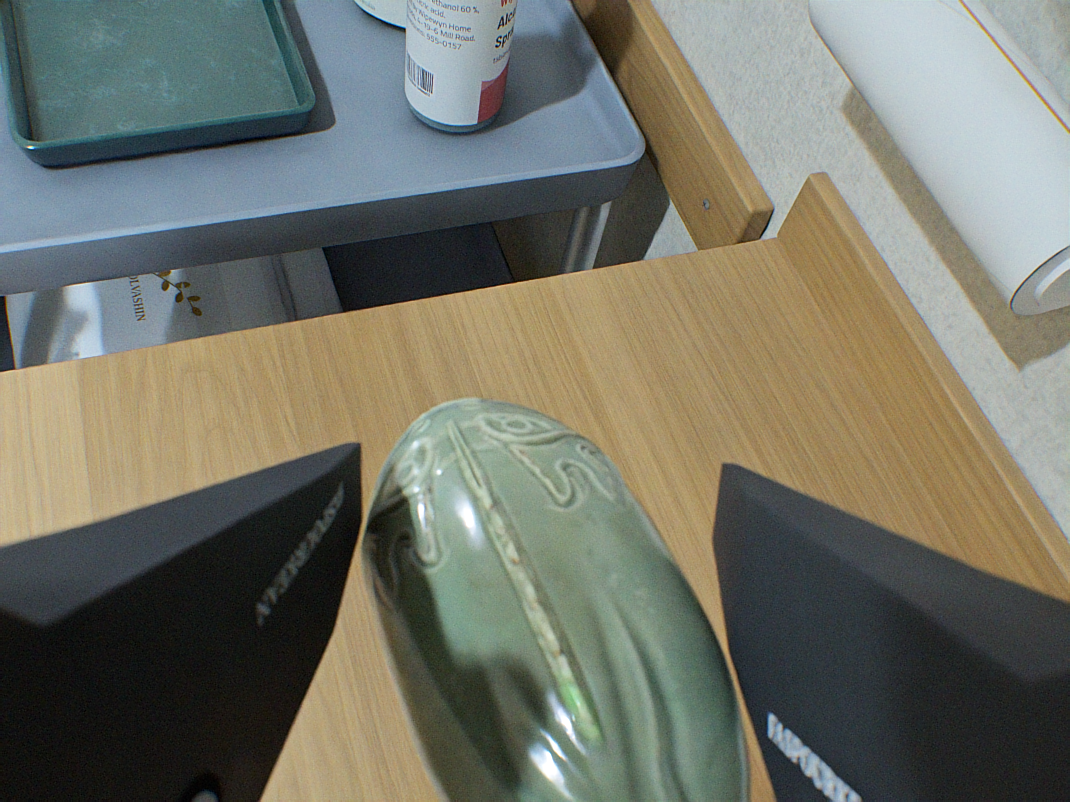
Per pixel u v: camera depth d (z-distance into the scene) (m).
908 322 0.449
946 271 0.433
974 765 0.055
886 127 0.370
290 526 0.082
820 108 0.496
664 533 0.426
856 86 0.384
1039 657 0.054
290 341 0.452
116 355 0.434
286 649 0.085
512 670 0.086
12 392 0.416
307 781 0.350
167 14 0.644
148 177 0.571
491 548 0.093
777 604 0.084
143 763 0.062
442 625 0.092
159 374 0.432
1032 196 0.314
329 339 0.456
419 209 0.578
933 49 0.345
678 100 0.600
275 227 0.551
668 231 0.693
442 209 0.586
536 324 0.479
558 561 0.091
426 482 0.103
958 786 0.057
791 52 0.509
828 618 0.074
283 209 0.541
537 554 0.092
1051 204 0.309
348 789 0.350
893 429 0.473
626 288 0.500
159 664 0.063
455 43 0.563
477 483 0.099
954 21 0.345
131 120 0.587
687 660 0.089
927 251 0.442
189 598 0.066
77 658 0.054
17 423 0.409
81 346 0.818
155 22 0.638
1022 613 0.061
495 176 0.579
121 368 0.431
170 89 0.606
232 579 0.072
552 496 0.098
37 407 0.414
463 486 0.100
